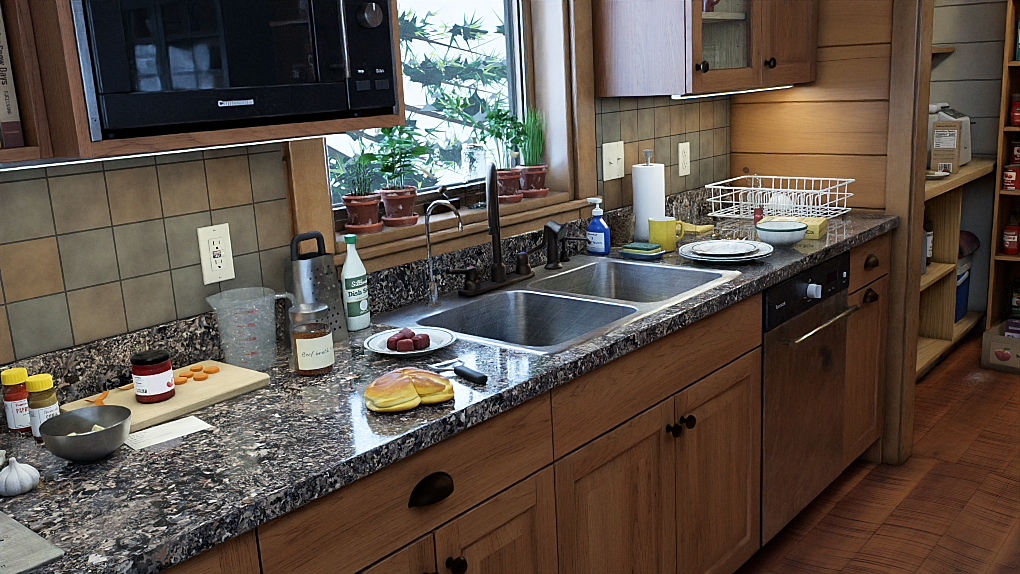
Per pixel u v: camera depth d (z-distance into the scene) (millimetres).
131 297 1744
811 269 2657
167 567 1149
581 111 2751
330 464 1346
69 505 1256
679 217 3258
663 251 2659
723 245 2666
